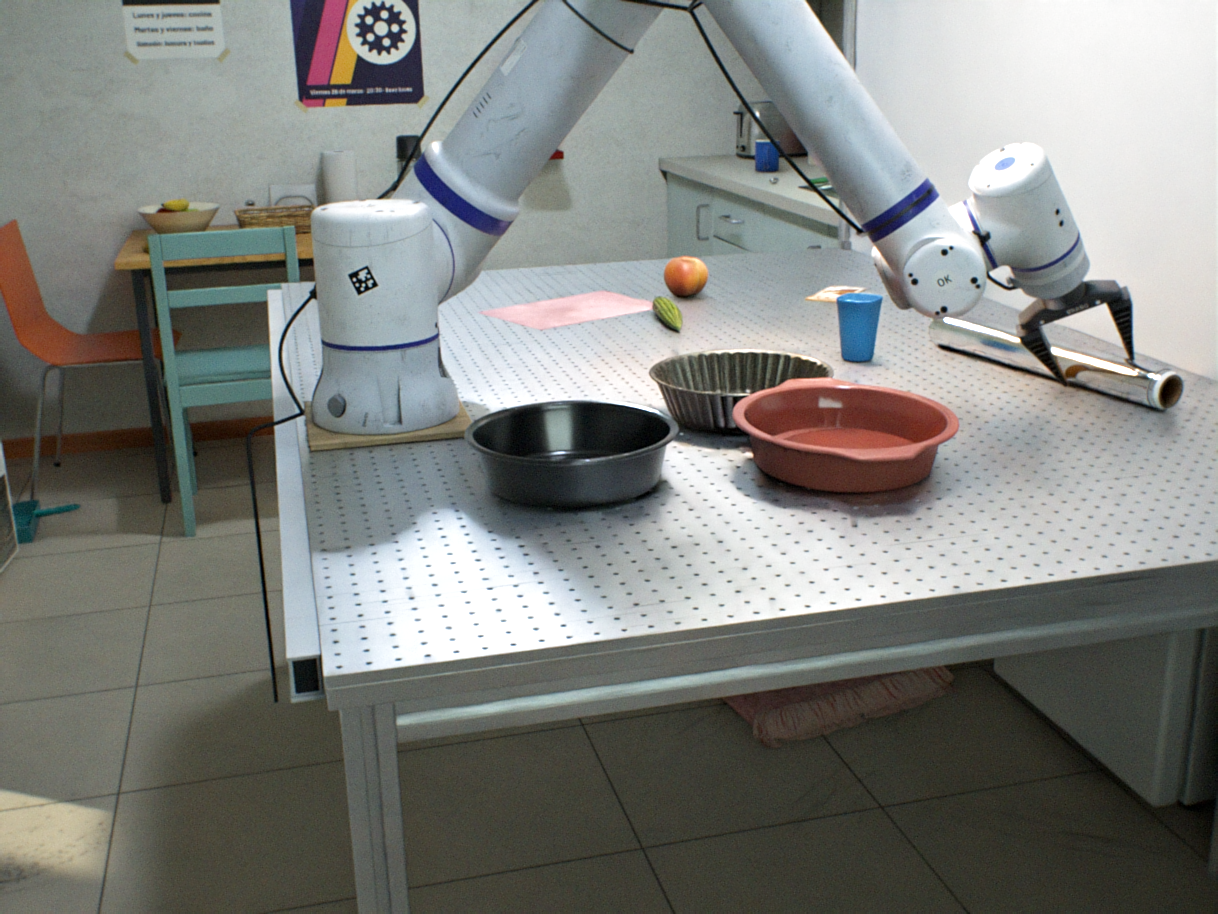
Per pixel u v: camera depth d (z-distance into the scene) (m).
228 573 3.559
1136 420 1.778
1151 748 2.325
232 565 3.612
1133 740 2.374
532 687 1.189
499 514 1.489
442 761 2.622
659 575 1.315
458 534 1.433
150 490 4.223
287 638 1.204
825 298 2.588
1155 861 2.262
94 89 4.320
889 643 1.269
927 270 1.611
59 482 4.319
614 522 1.457
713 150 4.894
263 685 2.944
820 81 1.582
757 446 1.583
